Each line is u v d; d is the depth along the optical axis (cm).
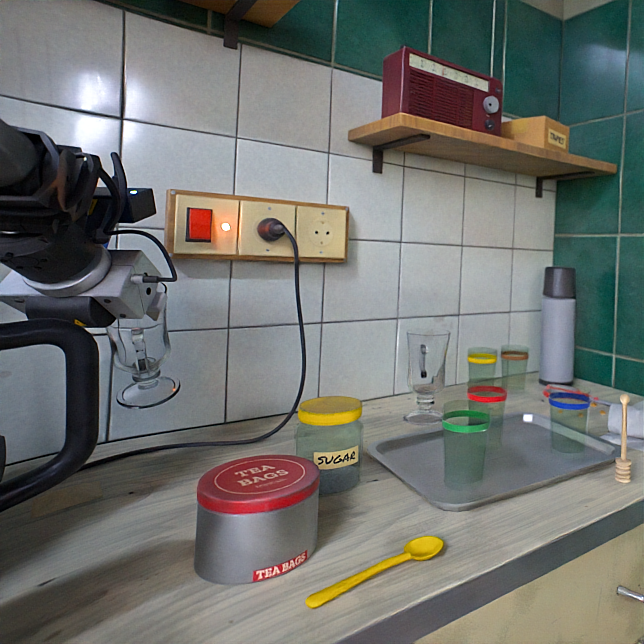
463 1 111.6
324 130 92.0
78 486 59.1
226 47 81.3
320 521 54.4
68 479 62.5
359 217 96.8
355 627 39.2
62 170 44.5
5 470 66.4
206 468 65.7
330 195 93.0
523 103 123.9
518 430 84.2
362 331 97.8
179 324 78.2
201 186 79.7
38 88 67.7
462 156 104.2
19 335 47.1
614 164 116.9
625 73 117.3
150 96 74.9
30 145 41.9
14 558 49.8
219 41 80.6
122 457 67.7
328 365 93.7
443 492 61.6
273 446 74.3
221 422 82.4
